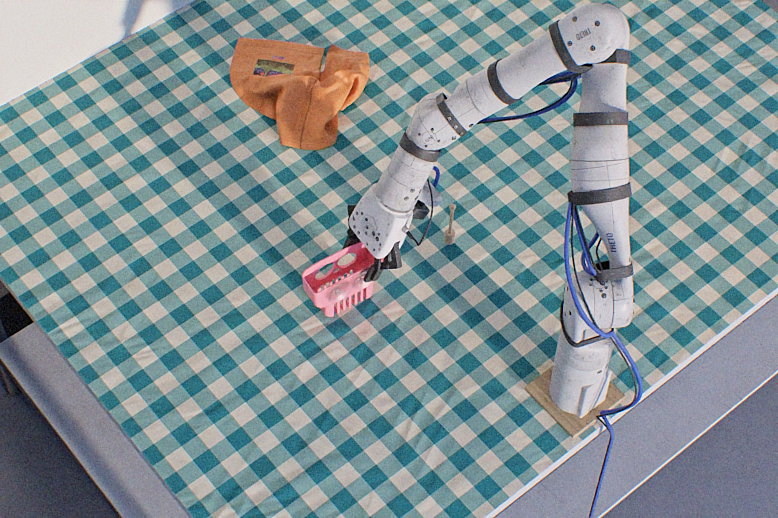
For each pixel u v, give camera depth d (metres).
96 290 2.702
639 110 2.982
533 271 2.743
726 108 2.989
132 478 3.189
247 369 2.608
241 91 2.988
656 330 2.669
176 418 2.547
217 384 2.589
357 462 2.502
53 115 2.950
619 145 2.282
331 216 2.811
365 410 2.562
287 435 2.531
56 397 3.305
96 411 3.285
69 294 2.696
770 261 2.765
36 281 2.712
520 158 2.903
